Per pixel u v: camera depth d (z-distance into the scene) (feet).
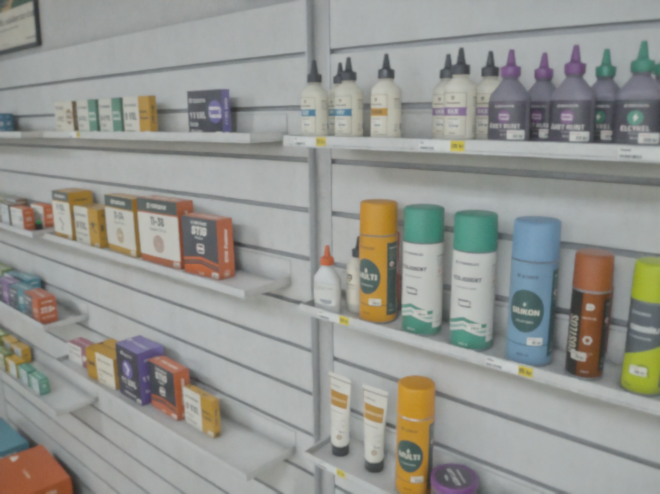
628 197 2.542
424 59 3.093
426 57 3.083
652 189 2.471
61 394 6.674
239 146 4.192
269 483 4.663
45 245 6.774
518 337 2.673
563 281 2.804
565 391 2.889
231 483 5.030
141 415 4.861
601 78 2.382
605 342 2.508
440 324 3.112
